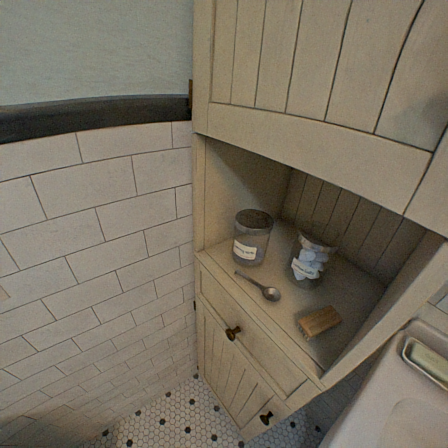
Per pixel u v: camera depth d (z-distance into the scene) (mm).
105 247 383
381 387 327
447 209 117
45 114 221
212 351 674
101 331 480
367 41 125
